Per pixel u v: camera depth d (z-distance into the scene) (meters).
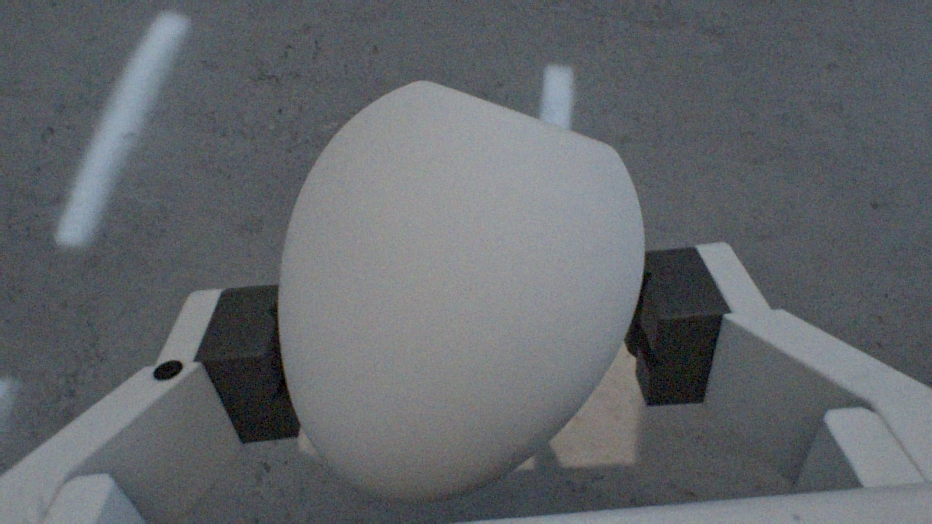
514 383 0.068
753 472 0.207
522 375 0.068
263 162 0.243
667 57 0.257
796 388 0.074
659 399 0.091
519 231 0.064
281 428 0.091
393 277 0.065
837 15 0.264
